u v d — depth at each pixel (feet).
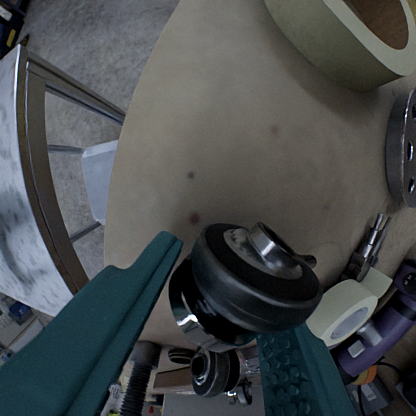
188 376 0.338
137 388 0.189
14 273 0.552
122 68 2.357
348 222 0.221
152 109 0.167
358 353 0.287
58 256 0.544
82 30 1.873
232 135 0.179
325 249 0.235
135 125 0.171
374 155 0.185
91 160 2.148
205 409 0.386
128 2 1.751
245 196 0.201
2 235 0.463
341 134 0.176
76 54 2.087
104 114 1.082
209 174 0.192
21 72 0.273
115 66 2.324
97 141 2.800
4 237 0.467
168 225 0.210
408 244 0.269
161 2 1.838
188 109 0.169
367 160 0.188
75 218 3.298
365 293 0.166
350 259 0.251
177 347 0.326
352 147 0.182
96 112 0.987
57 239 0.563
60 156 2.822
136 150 0.181
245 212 0.208
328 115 0.169
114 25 1.956
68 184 3.035
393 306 0.262
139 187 0.194
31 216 0.433
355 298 0.167
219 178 0.194
